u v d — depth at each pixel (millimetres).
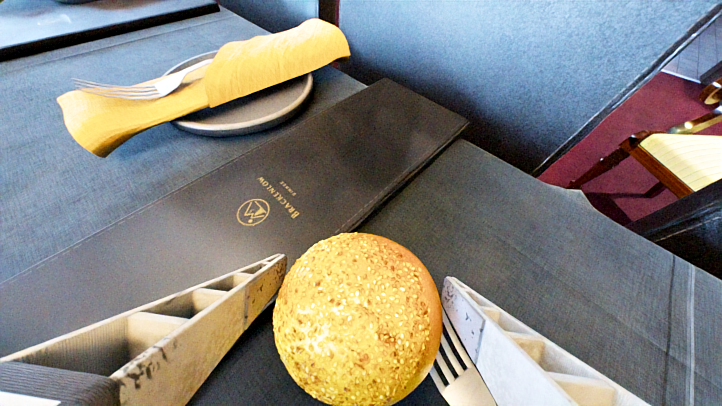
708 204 237
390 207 179
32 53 281
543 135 288
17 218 158
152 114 185
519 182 200
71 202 167
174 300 58
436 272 151
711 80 1932
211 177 171
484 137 338
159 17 342
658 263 163
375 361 74
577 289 149
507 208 184
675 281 156
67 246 149
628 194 1195
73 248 136
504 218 178
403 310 79
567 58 237
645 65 209
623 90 226
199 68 206
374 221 171
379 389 75
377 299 78
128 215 150
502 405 56
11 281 124
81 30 299
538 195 193
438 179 198
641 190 1216
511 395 54
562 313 140
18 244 148
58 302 119
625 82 222
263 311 123
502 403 56
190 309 63
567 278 153
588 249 166
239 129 199
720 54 2361
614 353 129
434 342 85
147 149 201
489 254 160
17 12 350
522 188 197
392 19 339
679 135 799
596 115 248
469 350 73
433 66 333
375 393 75
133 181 181
